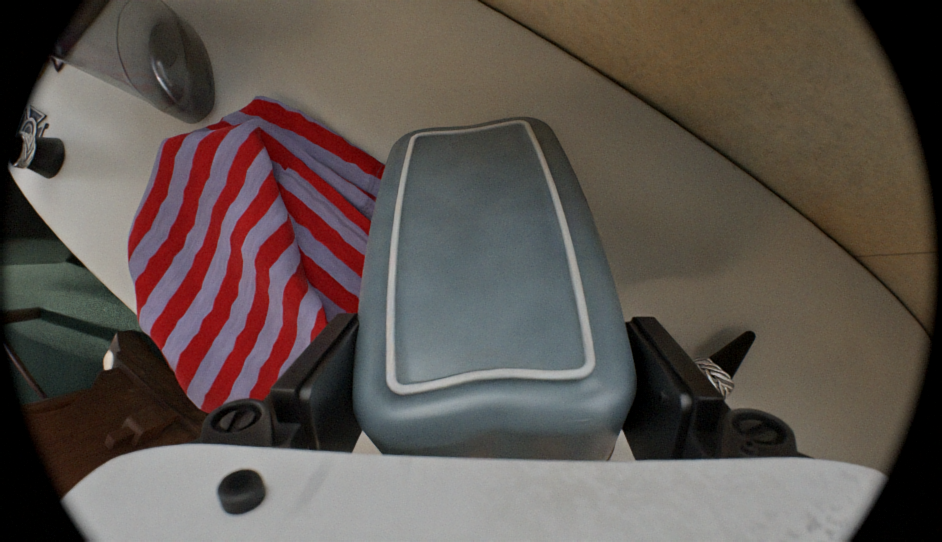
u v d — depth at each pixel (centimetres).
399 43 21.4
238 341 20.6
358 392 9.3
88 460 59.3
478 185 13.6
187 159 19.6
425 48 21.3
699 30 14.4
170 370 93.7
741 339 18.8
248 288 20.3
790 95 14.1
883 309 19.4
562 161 14.1
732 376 18.3
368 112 21.5
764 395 19.9
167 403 83.6
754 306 20.0
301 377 8.0
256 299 20.3
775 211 20.0
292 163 20.4
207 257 20.5
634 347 10.0
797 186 18.7
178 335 19.4
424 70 21.3
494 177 13.8
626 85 20.8
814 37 11.2
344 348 9.7
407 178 14.4
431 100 21.3
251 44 22.0
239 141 19.6
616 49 18.7
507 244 11.7
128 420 69.8
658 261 20.4
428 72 21.3
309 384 7.9
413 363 9.5
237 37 22.1
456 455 9.3
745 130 17.8
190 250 20.6
